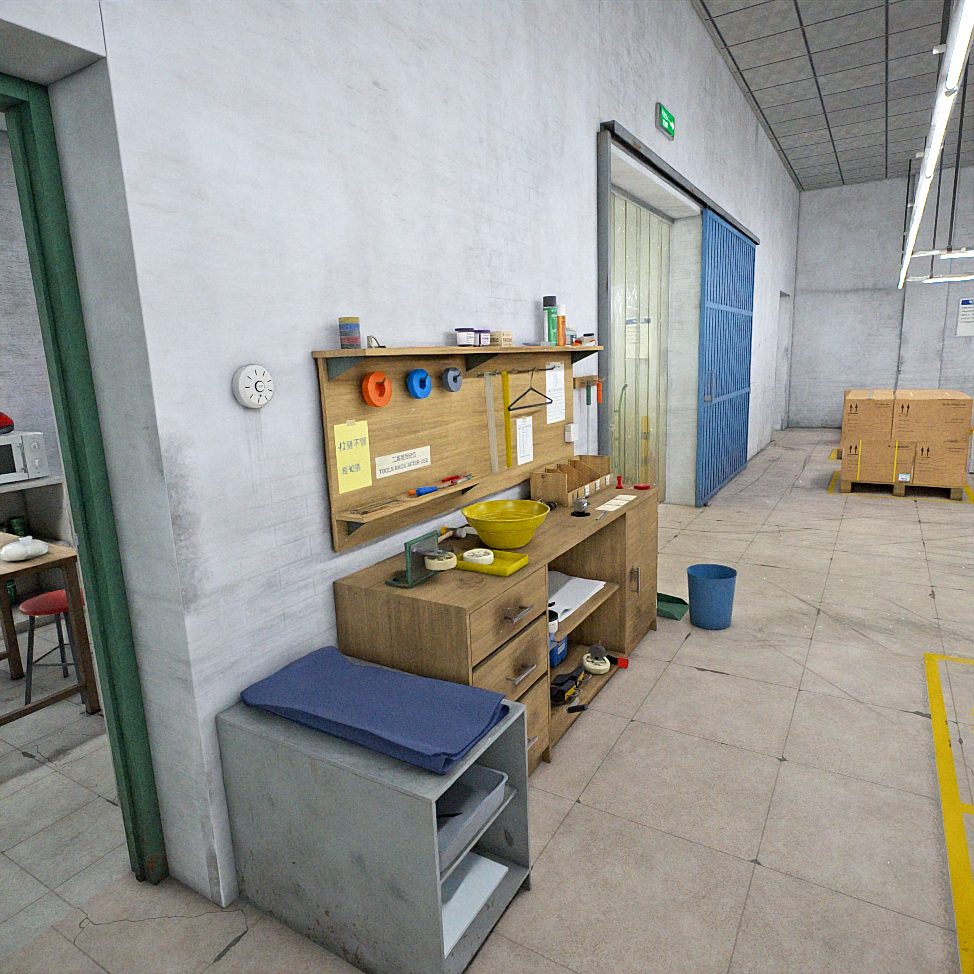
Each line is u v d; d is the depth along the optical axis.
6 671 3.239
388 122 2.113
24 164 1.498
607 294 3.694
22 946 1.676
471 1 2.463
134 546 1.659
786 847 1.911
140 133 1.428
